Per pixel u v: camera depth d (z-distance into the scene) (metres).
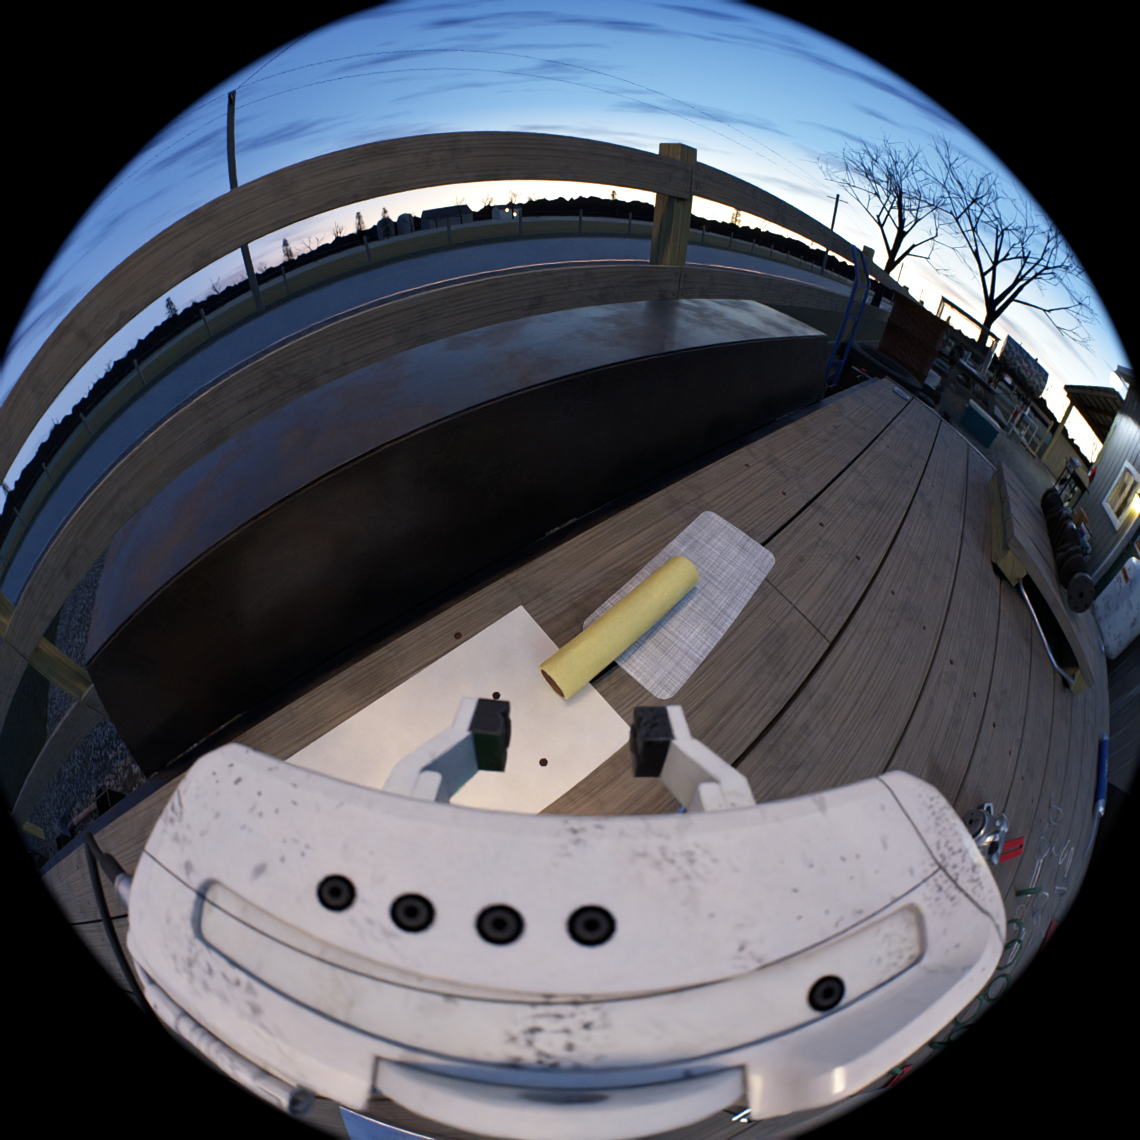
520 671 0.430
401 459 0.348
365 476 0.334
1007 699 0.344
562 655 0.392
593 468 0.554
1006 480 0.601
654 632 0.459
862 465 0.710
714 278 0.992
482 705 0.109
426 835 0.058
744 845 0.056
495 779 0.357
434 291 0.615
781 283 1.176
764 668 0.428
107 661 0.188
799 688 0.434
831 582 0.506
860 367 1.844
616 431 0.524
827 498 0.624
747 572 0.513
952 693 0.377
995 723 0.325
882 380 1.189
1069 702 0.269
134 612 0.208
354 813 0.059
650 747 0.099
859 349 1.820
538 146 0.423
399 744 0.373
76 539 0.297
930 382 2.708
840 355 2.067
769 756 0.364
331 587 0.394
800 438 0.746
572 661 0.386
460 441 0.380
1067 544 0.333
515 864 0.054
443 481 0.403
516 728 0.391
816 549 0.545
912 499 0.684
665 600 0.436
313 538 0.337
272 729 0.365
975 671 0.392
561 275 0.744
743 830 0.059
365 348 0.619
